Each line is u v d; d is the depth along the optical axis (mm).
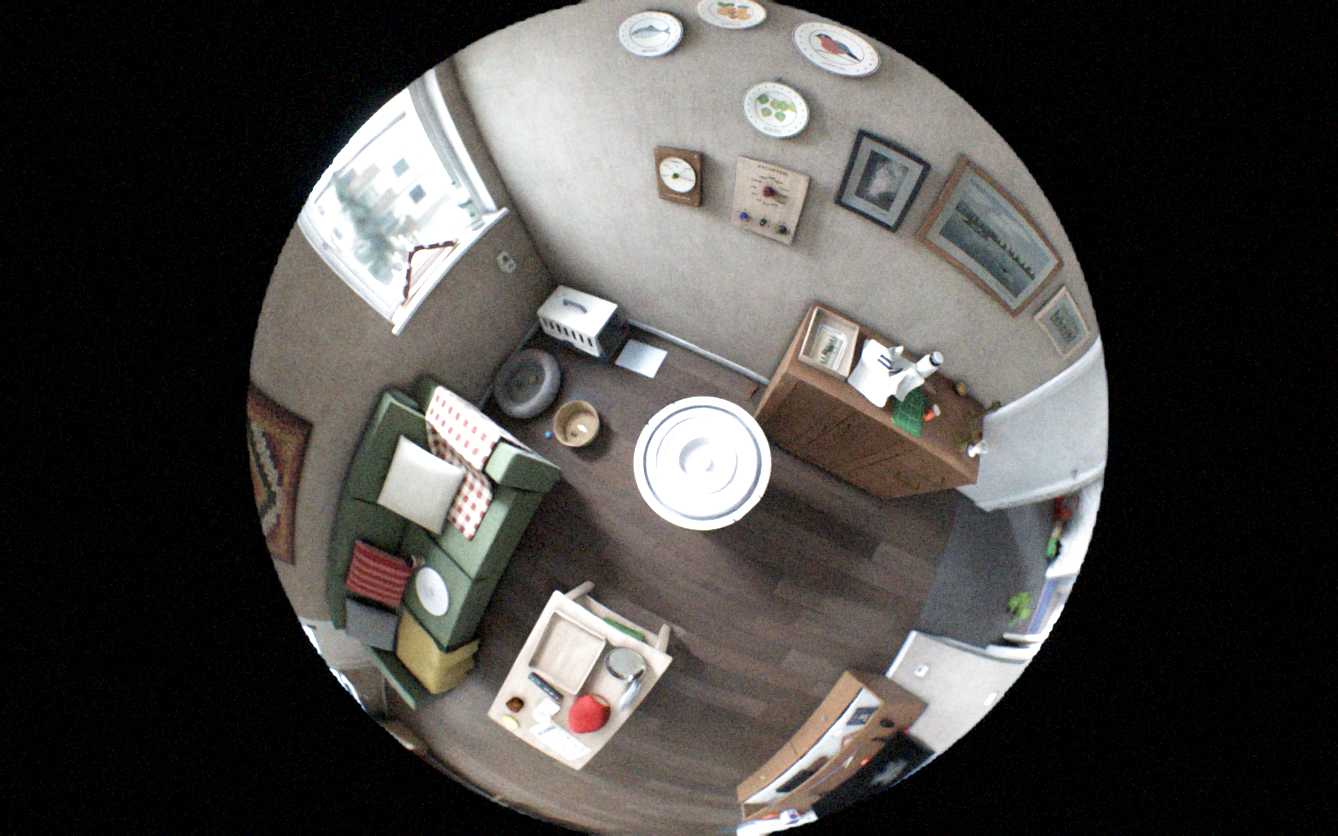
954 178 316
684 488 1045
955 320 662
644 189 882
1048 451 628
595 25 235
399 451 973
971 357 715
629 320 1887
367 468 860
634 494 1584
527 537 1521
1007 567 1176
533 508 1397
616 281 1546
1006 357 590
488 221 1132
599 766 964
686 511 1015
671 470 1063
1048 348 407
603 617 1230
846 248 727
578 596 1193
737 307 1275
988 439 929
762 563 1434
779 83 353
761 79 366
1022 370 560
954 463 767
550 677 883
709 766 967
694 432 1103
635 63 398
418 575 1024
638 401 1751
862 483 1369
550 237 1398
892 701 706
